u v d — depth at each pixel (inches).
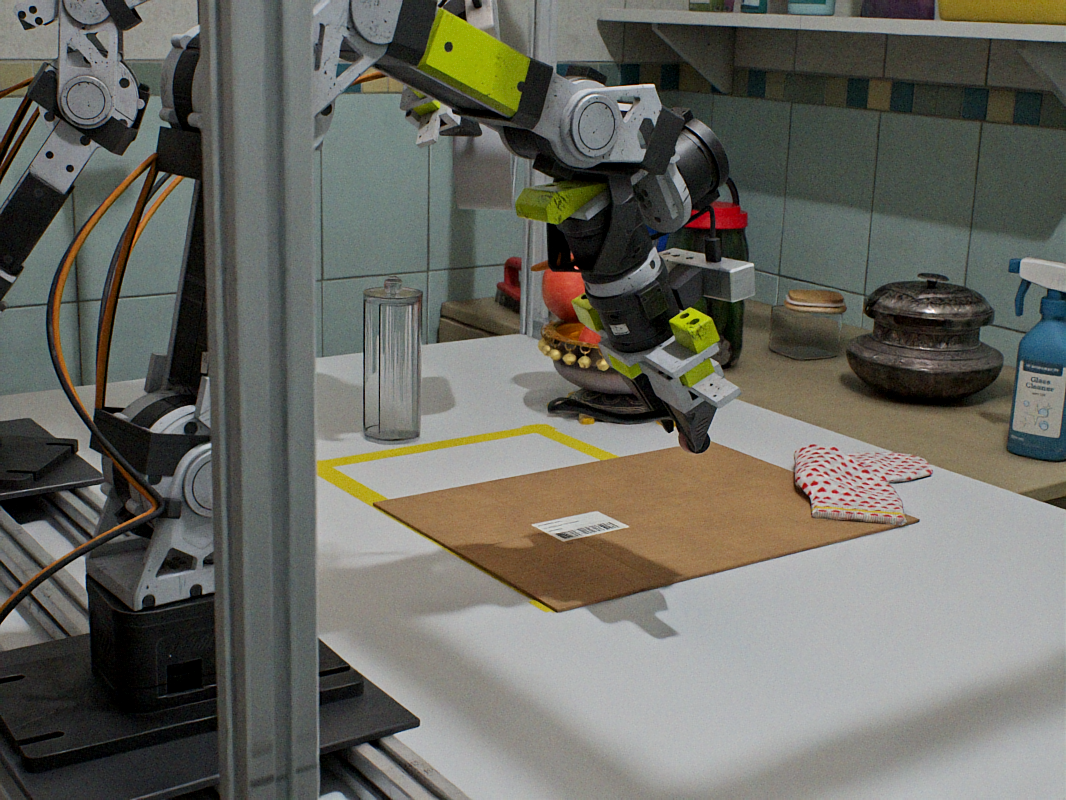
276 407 21.47
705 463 61.42
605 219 41.12
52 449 54.91
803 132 100.77
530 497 56.55
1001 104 87.45
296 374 21.23
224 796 23.27
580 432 65.78
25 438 56.14
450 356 78.94
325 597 46.95
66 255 34.05
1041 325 69.32
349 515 54.40
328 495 56.49
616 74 107.06
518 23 101.39
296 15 20.00
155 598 34.64
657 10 99.36
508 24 100.96
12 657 38.78
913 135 93.09
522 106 38.06
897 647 44.60
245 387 20.82
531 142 40.15
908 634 45.55
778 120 102.57
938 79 90.97
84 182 87.01
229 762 22.98
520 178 104.37
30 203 51.14
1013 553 52.69
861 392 81.72
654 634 44.97
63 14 49.71
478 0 52.85
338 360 77.31
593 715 39.75
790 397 80.20
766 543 52.49
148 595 34.52
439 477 59.02
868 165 96.42
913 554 52.28
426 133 54.17
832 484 57.14
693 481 59.06
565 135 39.10
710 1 99.47
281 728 22.78
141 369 91.63
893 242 95.48
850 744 38.62
